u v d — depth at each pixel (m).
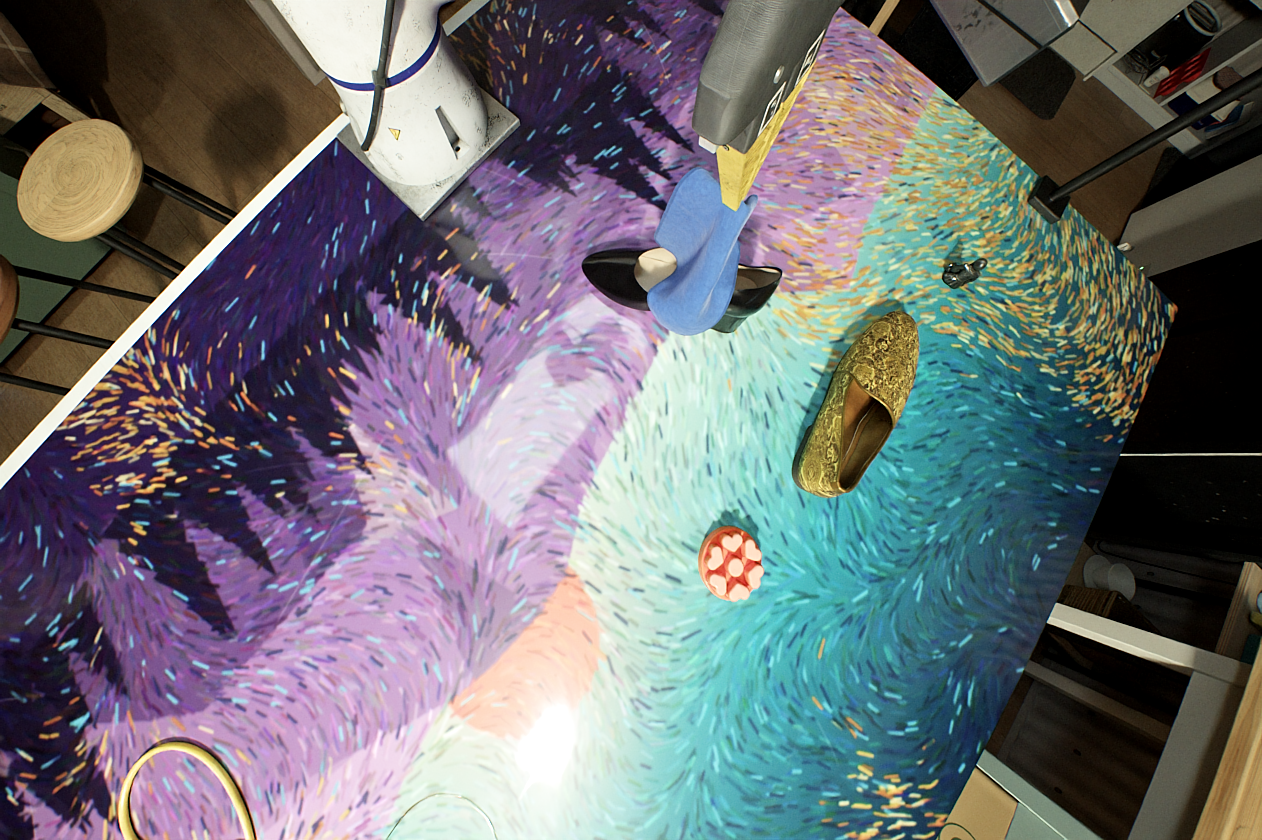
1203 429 0.800
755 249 0.452
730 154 0.178
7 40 0.983
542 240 0.442
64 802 0.329
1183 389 0.882
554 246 0.441
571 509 0.397
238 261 0.425
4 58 0.991
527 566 0.387
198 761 0.342
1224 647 0.738
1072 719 1.044
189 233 1.308
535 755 0.358
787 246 0.454
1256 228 1.019
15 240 1.024
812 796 0.361
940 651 0.388
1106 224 1.489
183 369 0.402
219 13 1.472
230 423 0.395
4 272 0.622
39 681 0.345
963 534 0.409
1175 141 1.573
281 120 1.396
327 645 0.365
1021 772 1.064
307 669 0.361
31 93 1.080
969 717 0.378
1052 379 0.444
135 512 0.376
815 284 0.448
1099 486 0.425
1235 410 0.767
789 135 0.481
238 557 0.374
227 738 0.346
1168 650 0.622
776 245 0.454
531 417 0.410
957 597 0.397
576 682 0.371
